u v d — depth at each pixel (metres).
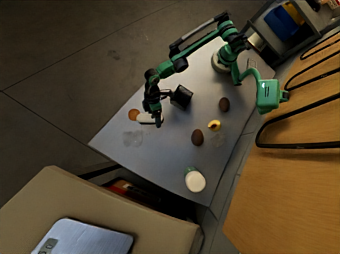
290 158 0.316
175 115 0.390
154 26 0.714
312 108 0.408
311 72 0.592
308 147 0.276
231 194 0.356
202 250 0.207
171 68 0.267
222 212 0.311
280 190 0.260
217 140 0.526
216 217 0.304
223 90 0.632
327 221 0.168
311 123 0.364
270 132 0.454
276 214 0.217
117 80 0.411
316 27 0.889
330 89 0.421
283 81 0.785
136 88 0.548
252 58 0.862
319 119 0.357
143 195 0.289
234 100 0.674
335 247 0.131
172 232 0.196
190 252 0.194
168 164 0.301
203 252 0.200
